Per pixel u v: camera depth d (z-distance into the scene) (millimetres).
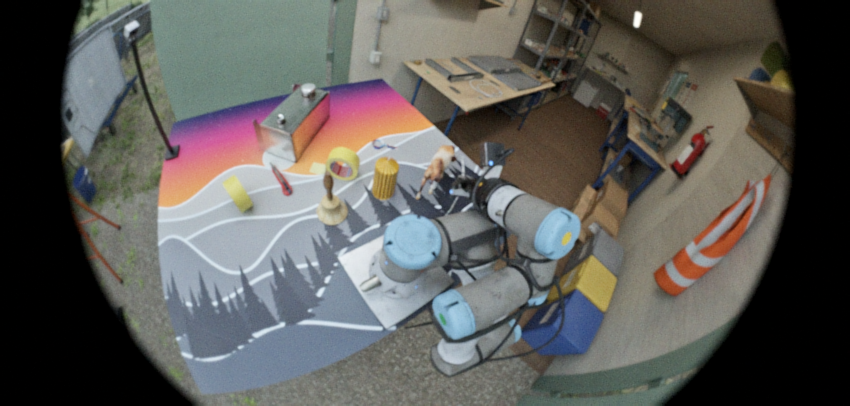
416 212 593
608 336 574
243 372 128
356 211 546
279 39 1056
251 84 1106
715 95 861
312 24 1111
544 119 3434
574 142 3094
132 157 823
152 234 596
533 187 2090
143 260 410
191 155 463
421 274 349
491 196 337
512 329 229
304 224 469
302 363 210
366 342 293
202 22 718
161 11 498
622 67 4001
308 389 442
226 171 488
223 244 335
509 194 312
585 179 2395
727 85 668
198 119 580
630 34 3735
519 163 2352
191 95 877
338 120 815
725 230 255
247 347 183
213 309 205
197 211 355
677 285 375
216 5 722
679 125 1326
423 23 1635
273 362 184
